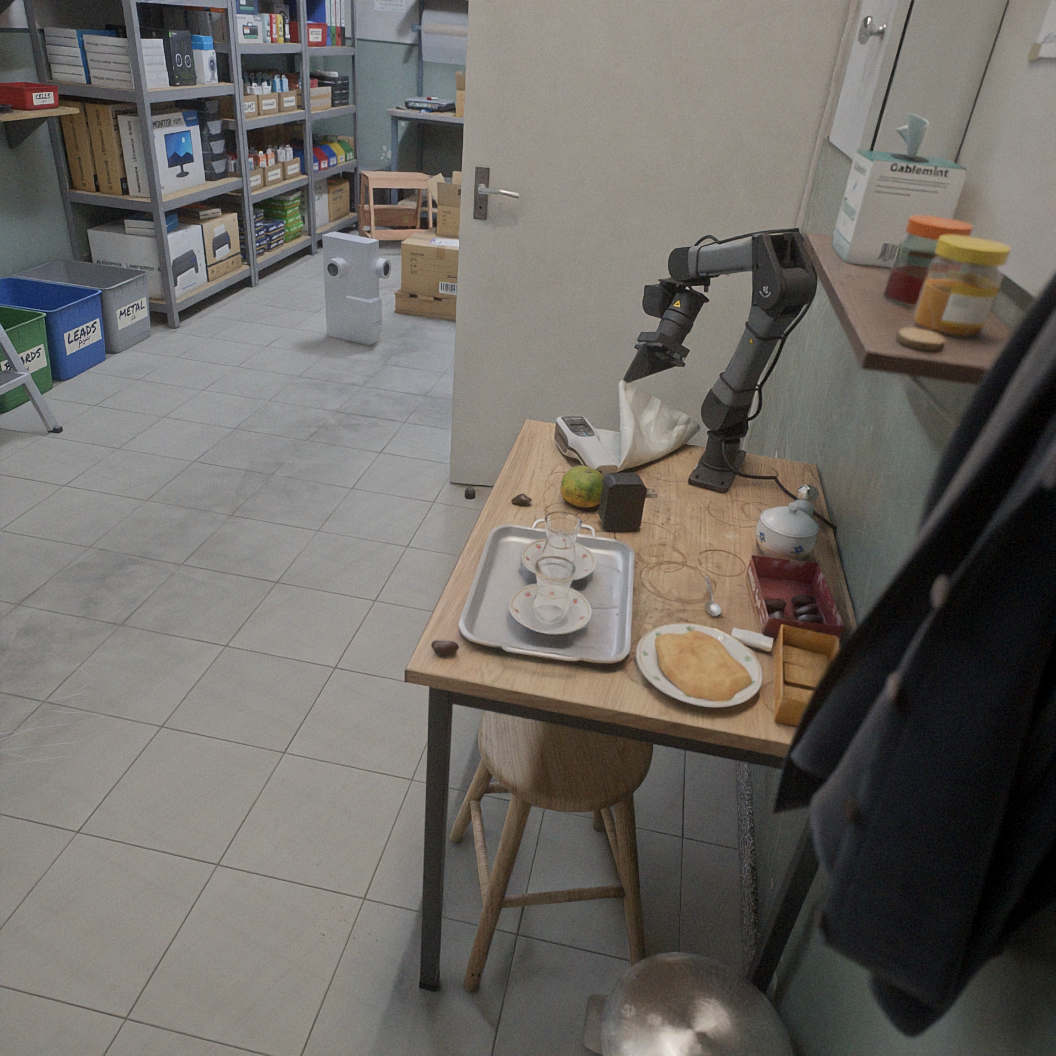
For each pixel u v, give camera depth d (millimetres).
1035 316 478
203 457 3022
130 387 3497
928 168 998
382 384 3754
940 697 505
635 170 2429
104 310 3674
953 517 528
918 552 527
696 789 1874
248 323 4308
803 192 2437
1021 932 654
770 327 1392
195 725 1914
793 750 693
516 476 1515
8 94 3349
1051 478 408
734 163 2406
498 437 2897
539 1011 1423
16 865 1575
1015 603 465
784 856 1411
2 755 1795
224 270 4588
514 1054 1361
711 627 1141
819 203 2191
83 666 2049
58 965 1422
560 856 1693
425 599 2400
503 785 1292
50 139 3785
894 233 1039
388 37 6196
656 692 1047
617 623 1158
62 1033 1331
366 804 1764
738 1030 1042
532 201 2488
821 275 1043
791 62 2268
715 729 1001
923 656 500
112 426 3174
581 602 1162
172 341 3996
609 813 1592
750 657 1092
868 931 585
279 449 3127
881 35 1109
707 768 1931
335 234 4011
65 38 3610
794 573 1282
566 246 2551
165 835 1658
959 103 1098
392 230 5645
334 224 5892
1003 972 670
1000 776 504
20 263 3734
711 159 2403
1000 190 959
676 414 1634
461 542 2676
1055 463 407
